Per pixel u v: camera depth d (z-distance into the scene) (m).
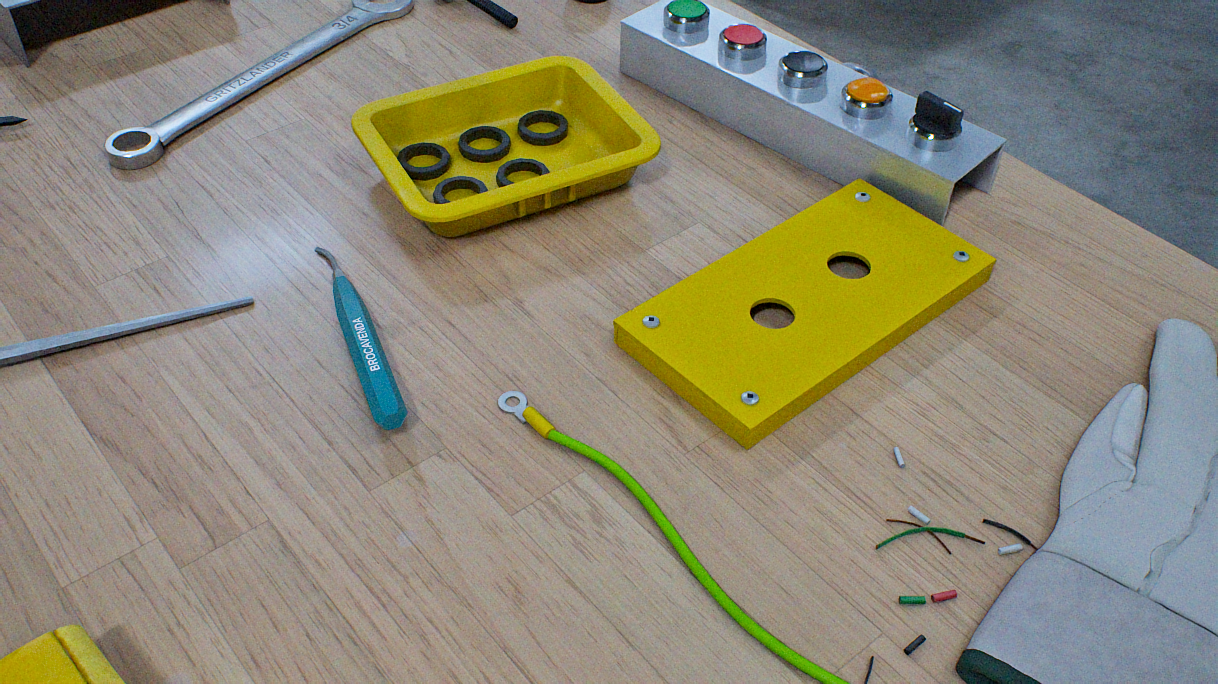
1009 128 2.305
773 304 0.587
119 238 0.614
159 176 0.655
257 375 0.543
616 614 0.453
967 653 0.430
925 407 0.538
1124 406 0.524
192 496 0.491
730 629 0.449
